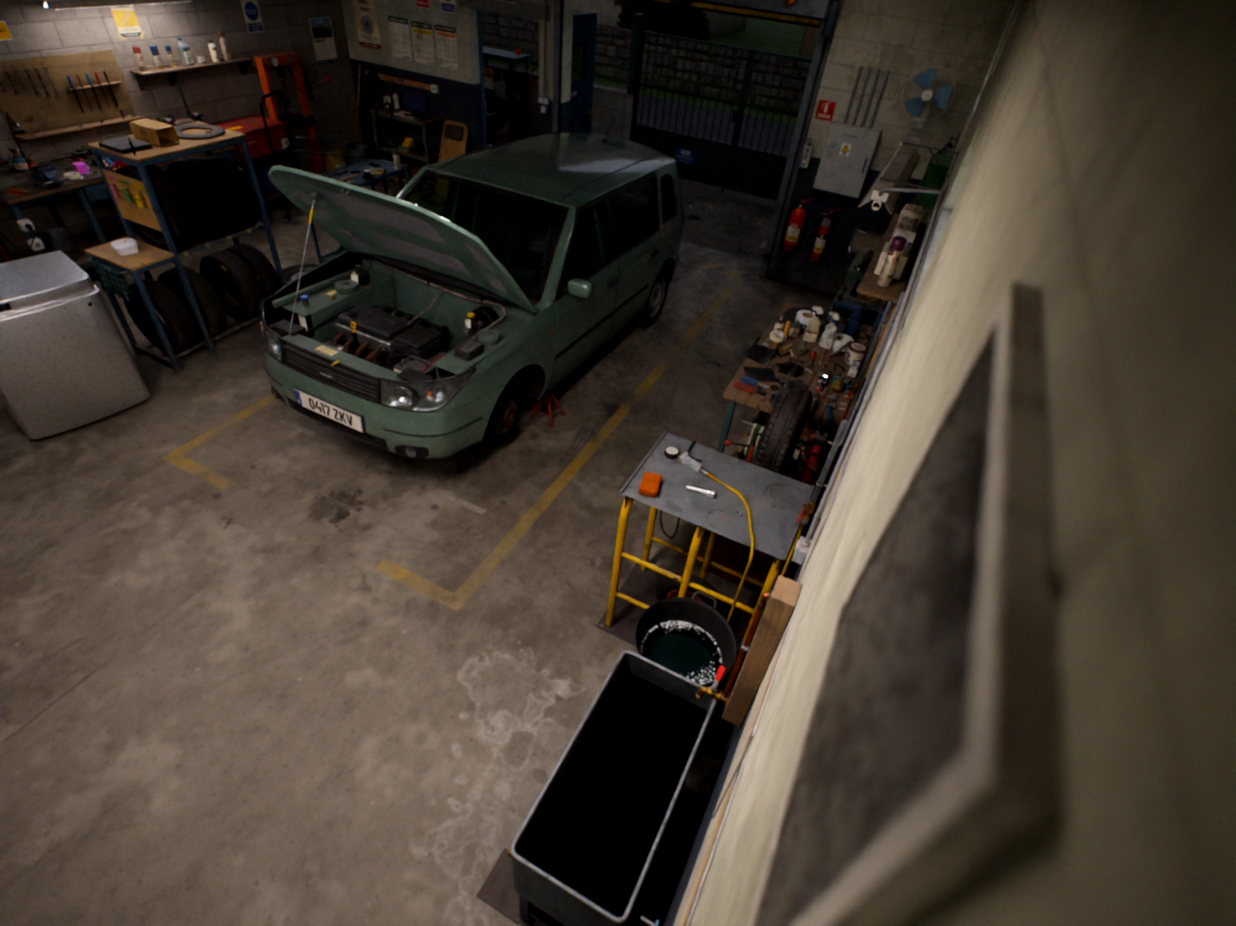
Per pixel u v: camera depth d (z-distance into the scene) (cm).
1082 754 13.5
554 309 416.2
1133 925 10.3
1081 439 20.4
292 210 756.6
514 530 401.3
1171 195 20.8
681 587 304.0
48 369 406.9
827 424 363.8
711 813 171.2
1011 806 13.7
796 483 298.1
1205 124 20.4
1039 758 14.1
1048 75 72.2
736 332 618.0
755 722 126.8
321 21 761.4
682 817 281.3
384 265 451.8
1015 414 24.5
